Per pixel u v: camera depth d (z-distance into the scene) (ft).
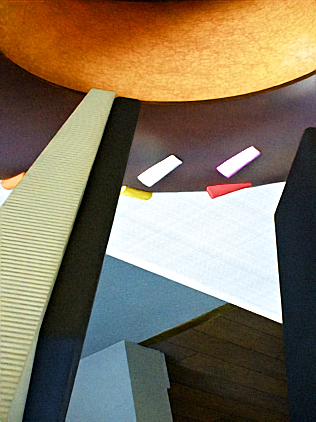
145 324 6.862
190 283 0.776
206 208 0.671
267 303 0.813
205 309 6.767
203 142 0.423
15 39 0.386
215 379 7.920
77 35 0.409
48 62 0.398
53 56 0.399
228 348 7.403
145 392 6.849
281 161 0.436
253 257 0.740
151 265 0.739
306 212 0.203
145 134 0.416
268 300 0.808
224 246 0.720
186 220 0.681
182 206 0.665
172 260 0.729
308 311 0.179
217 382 7.982
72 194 0.171
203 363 7.600
